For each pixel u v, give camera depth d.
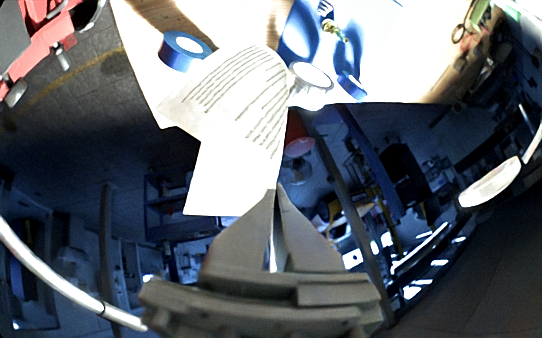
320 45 0.338
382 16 0.279
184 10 0.203
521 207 0.964
